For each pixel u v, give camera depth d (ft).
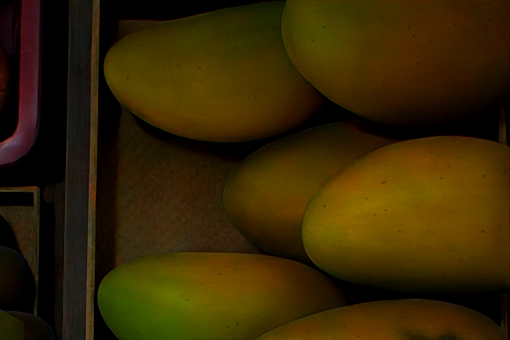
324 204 1.960
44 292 2.776
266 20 2.175
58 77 2.848
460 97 2.034
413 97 1.996
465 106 2.055
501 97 2.106
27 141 2.535
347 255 1.962
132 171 2.372
